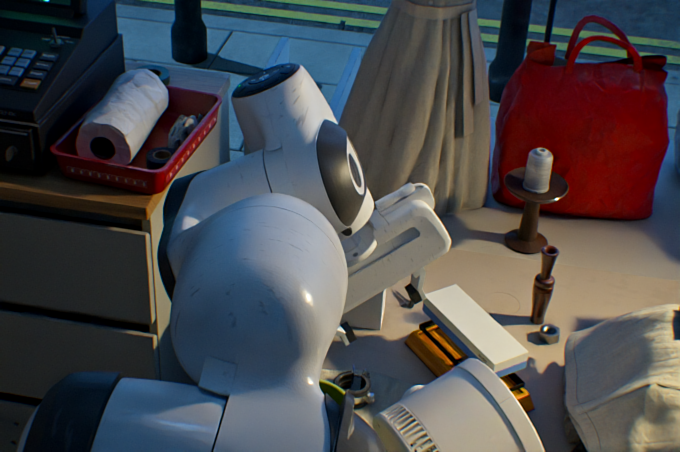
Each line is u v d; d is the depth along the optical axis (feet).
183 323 2.019
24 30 5.907
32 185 5.566
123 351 6.049
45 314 6.668
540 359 5.449
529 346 5.530
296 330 2.001
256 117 3.158
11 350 6.217
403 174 6.469
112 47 6.263
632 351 4.817
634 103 6.308
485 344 4.998
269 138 3.094
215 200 3.040
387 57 6.256
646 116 6.326
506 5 13.125
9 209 6.575
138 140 5.629
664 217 6.779
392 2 6.191
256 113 3.156
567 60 6.454
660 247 6.500
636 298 5.907
